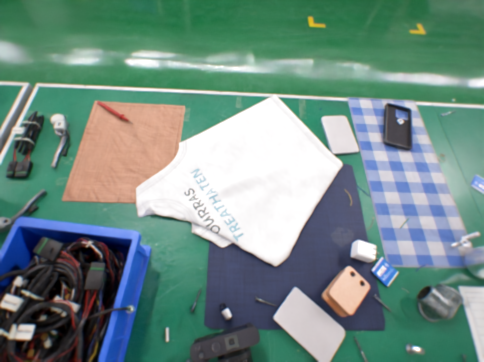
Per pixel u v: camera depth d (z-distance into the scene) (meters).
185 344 0.497
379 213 0.640
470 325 0.533
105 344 0.404
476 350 0.512
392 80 2.028
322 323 0.512
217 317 0.519
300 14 2.372
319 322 0.513
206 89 1.885
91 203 0.618
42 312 0.416
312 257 0.582
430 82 2.040
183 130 0.728
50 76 1.872
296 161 0.694
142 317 0.514
